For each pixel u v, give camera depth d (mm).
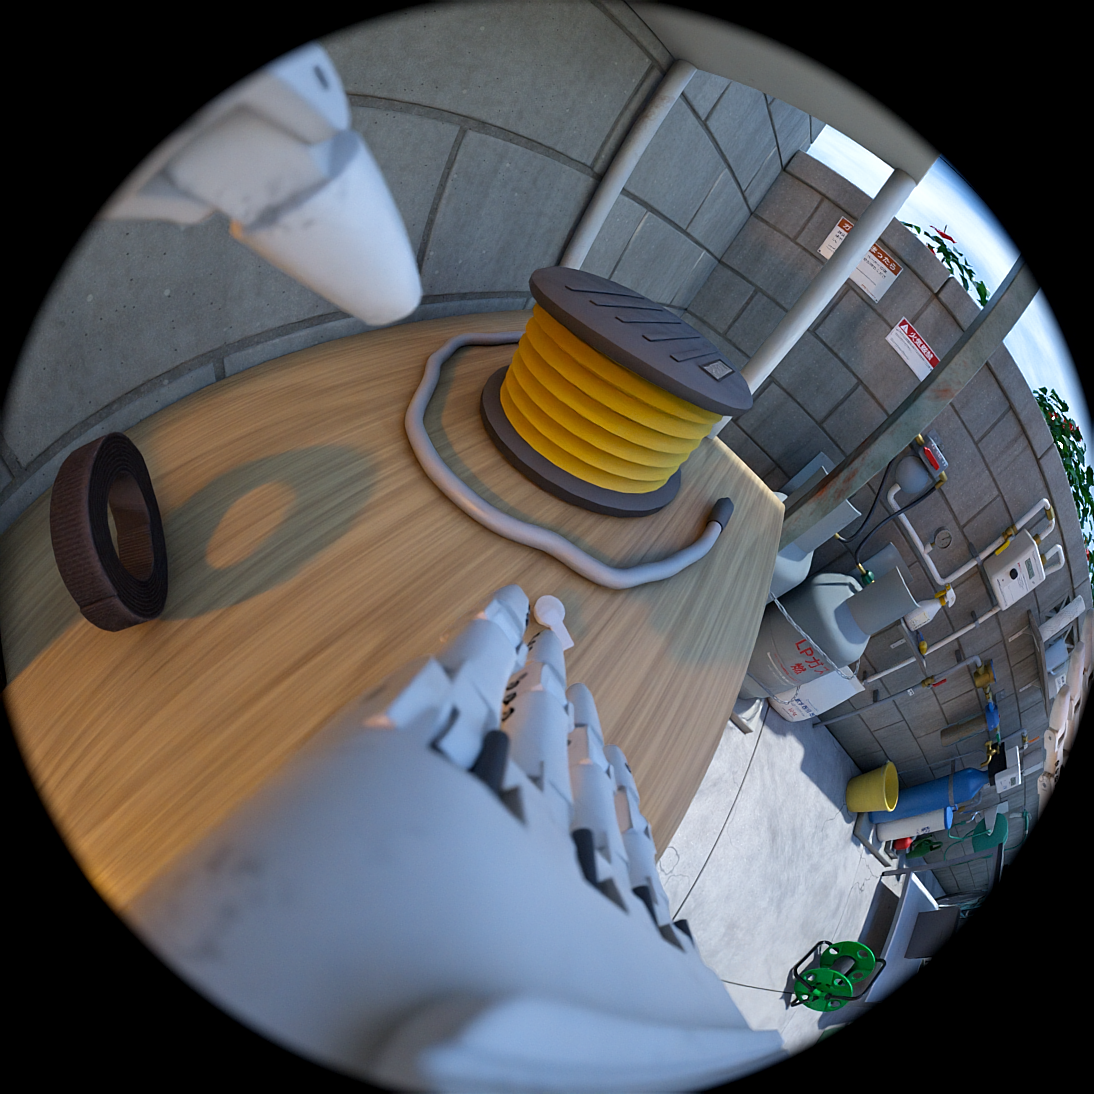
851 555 963
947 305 374
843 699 1039
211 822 78
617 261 493
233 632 127
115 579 69
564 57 104
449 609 180
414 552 189
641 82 154
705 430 239
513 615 88
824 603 838
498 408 257
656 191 365
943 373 230
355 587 166
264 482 171
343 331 267
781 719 1240
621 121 209
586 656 195
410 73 79
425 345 301
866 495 842
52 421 65
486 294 374
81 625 77
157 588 105
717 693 215
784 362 825
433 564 190
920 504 716
